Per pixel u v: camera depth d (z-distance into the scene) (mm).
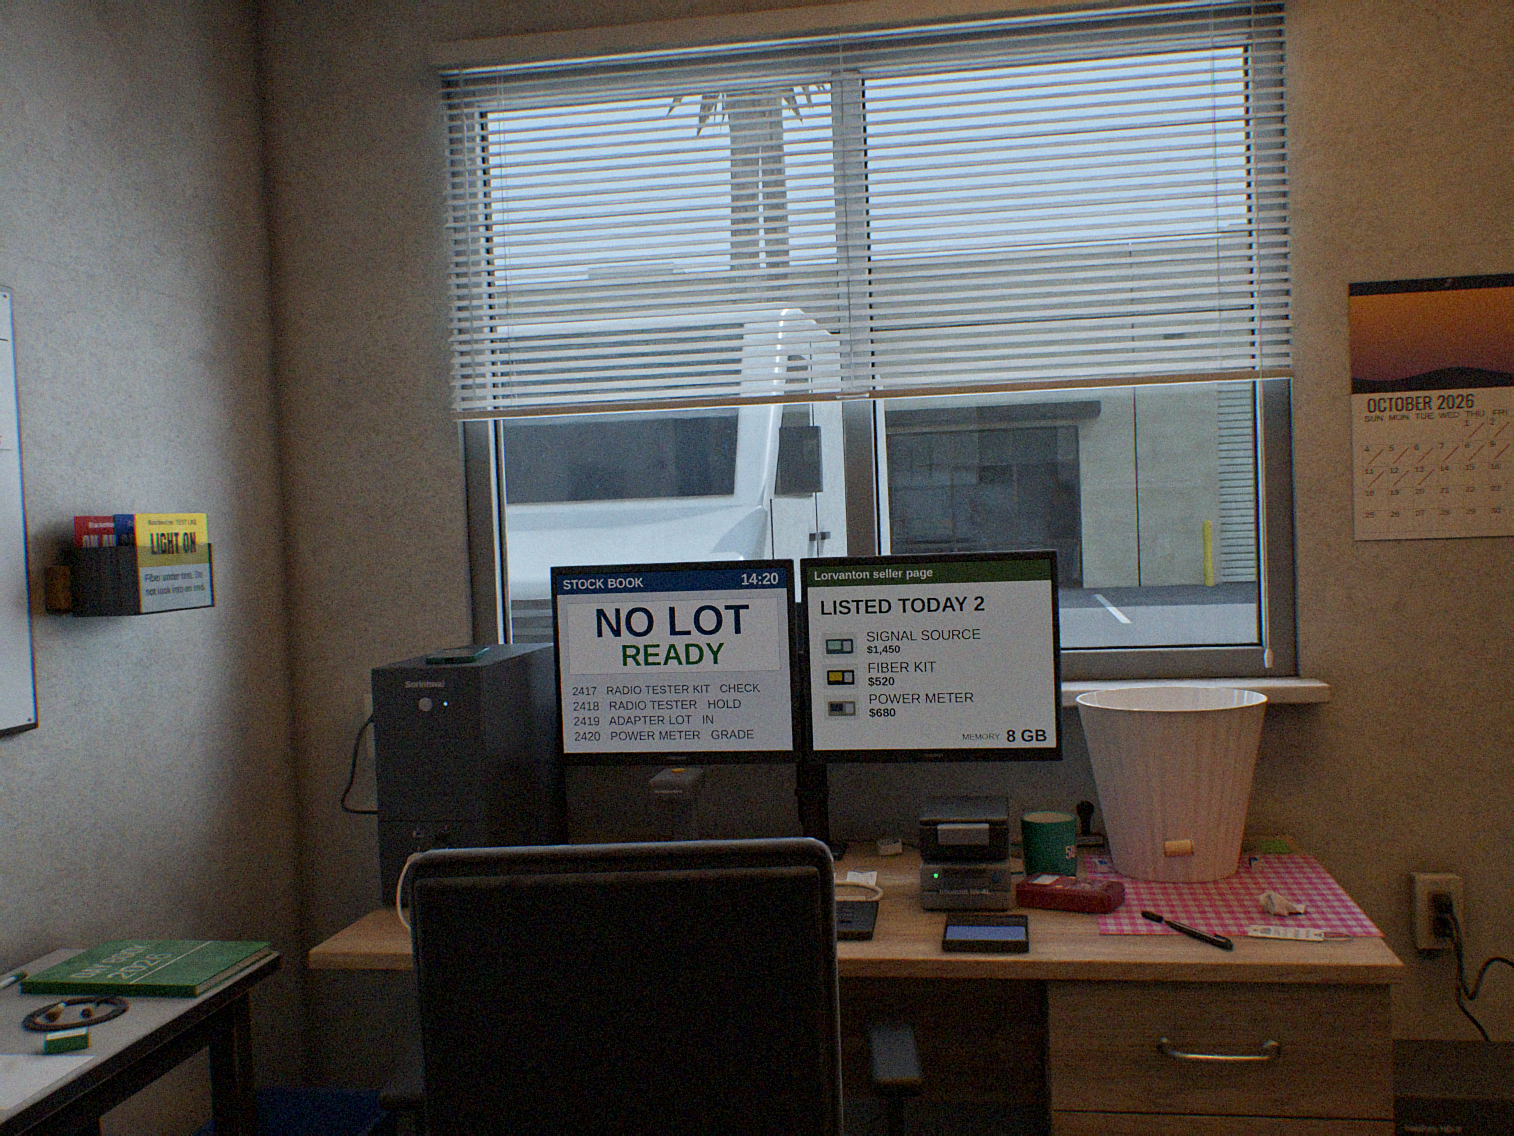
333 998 2687
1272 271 2383
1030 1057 2322
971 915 1956
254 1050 2505
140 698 2210
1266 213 2328
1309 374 2356
